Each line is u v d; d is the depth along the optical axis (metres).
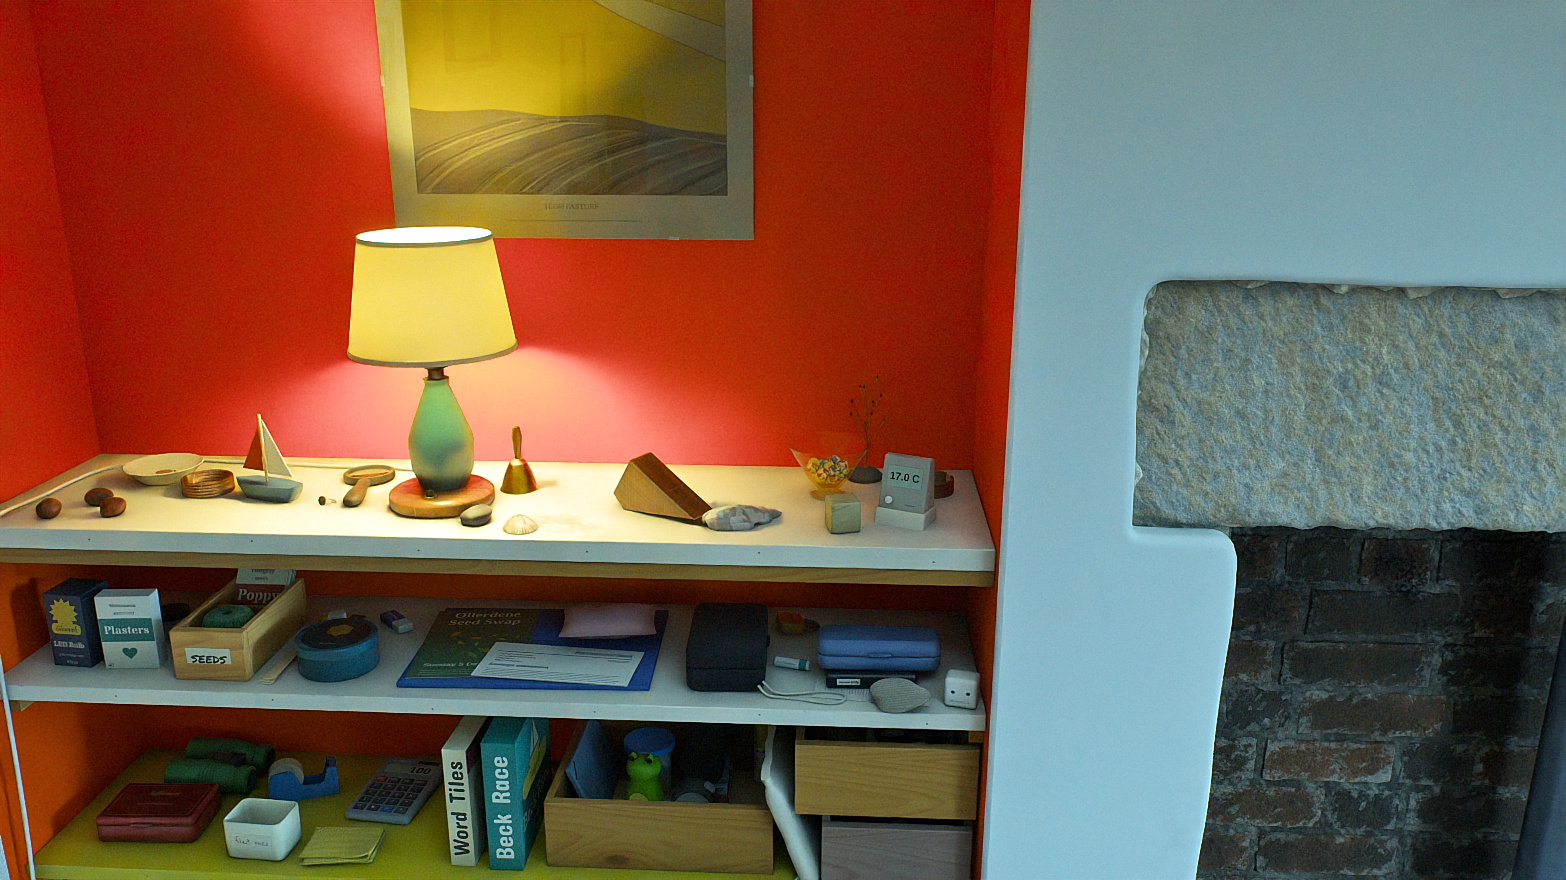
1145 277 1.329
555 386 1.762
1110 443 1.384
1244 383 1.380
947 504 1.617
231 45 1.652
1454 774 1.973
